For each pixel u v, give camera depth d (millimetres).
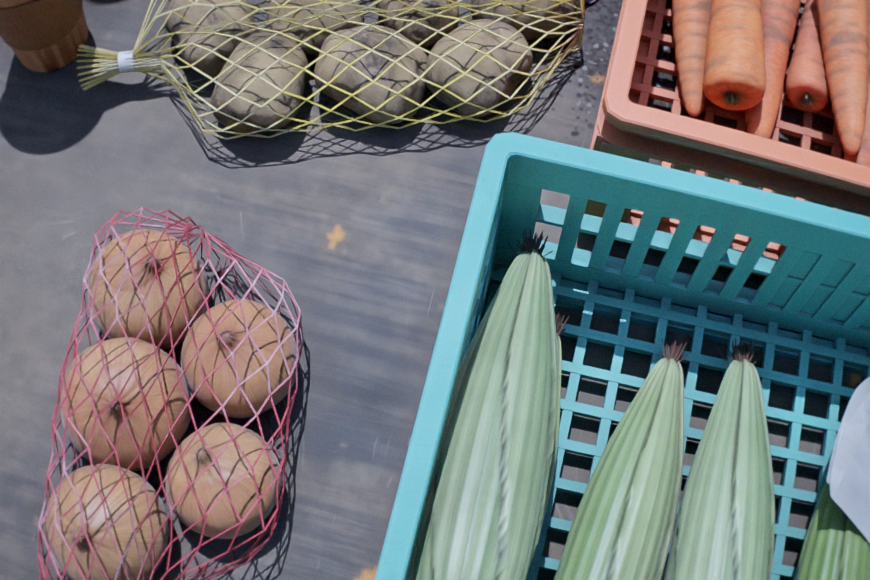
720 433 621
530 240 643
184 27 755
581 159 585
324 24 761
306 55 771
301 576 641
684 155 620
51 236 731
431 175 751
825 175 586
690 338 705
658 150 621
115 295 635
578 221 639
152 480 663
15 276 718
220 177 750
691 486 612
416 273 722
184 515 617
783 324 693
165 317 657
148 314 652
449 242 731
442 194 746
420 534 536
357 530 653
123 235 673
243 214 738
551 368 591
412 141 762
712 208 586
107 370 621
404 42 742
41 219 736
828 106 761
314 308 711
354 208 741
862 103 708
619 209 614
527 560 532
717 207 584
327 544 649
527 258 634
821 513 605
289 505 659
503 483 534
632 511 593
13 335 701
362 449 674
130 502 602
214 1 751
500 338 587
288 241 730
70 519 590
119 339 643
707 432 630
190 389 656
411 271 722
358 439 676
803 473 668
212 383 639
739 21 719
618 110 598
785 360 699
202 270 646
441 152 759
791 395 689
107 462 627
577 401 687
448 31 768
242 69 725
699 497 601
